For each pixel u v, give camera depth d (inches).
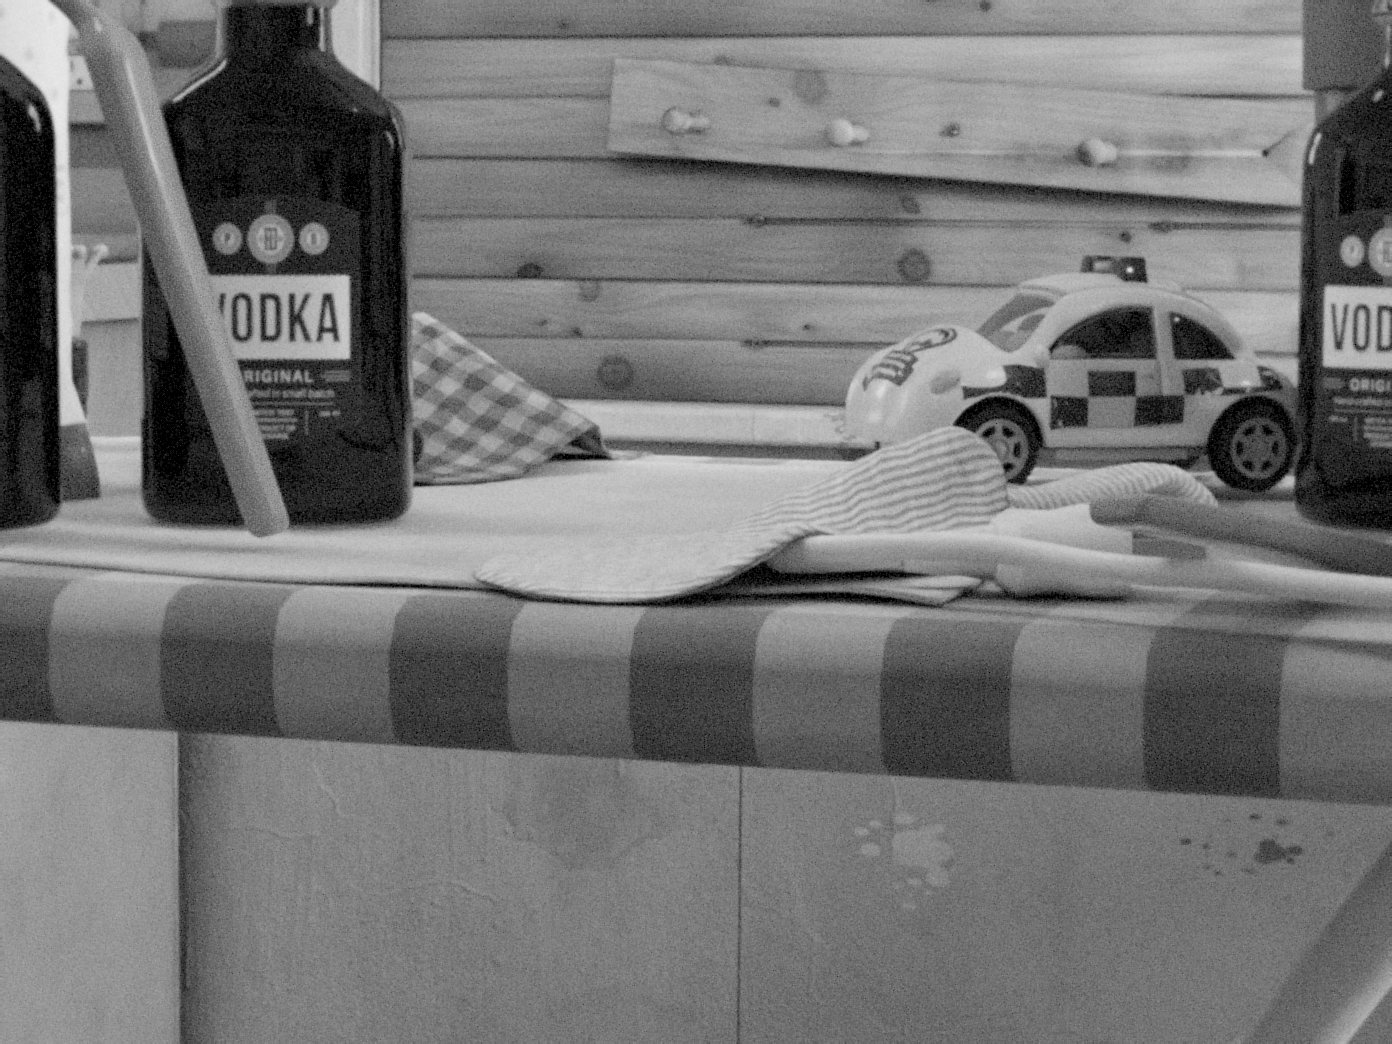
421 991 104.88
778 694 25.93
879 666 25.71
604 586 26.98
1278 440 36.07
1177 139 94.76
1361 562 27.25
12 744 95.94
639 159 100.48
